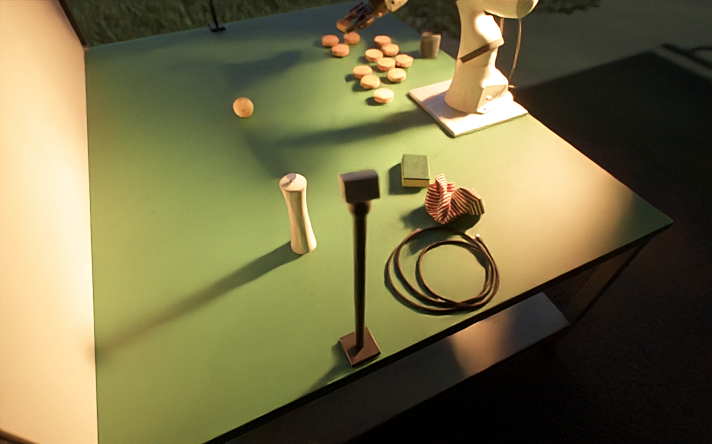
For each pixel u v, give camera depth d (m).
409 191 1.032
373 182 0.422
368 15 1.362
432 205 0.974
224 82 1.404
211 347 0.749
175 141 1.175
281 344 0.753
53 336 0.624
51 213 0.771
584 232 0.939
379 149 1.149
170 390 0.696
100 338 0.761
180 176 1.071
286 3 3.681
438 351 1.265
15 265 0.591
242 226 0.951
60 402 0.580
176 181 1.058
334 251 0.901
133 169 1.091
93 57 1.531
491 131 1.208
